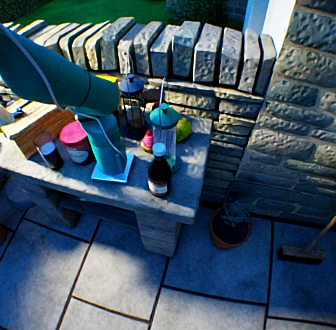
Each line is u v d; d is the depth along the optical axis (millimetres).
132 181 757
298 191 1221
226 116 954
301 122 868
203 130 902
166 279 1266
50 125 822
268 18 912
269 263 1306
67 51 884
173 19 3488
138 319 1127
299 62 672
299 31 595
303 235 1405
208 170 1263
